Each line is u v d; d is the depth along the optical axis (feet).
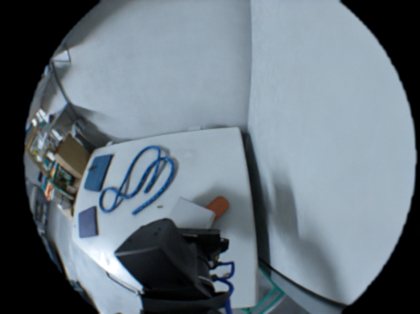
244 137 2.158
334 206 0.255
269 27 0.408
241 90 1.421
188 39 0.844
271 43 0.481
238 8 0.542
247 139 1.817
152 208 1.021
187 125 1.880
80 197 1.057
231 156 1.287
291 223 0.545
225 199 1.020
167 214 0.988
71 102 0.897
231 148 1.345
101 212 0.961
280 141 0.697
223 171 1.197
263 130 1.013
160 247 0.209
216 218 0.915
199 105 1.594
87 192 1.116
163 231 0.279
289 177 0.605
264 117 0.940
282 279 0.472
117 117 1.539
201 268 0.350
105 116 1.453
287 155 0.619
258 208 1.333
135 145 1.530
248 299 0.496
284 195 0.666
